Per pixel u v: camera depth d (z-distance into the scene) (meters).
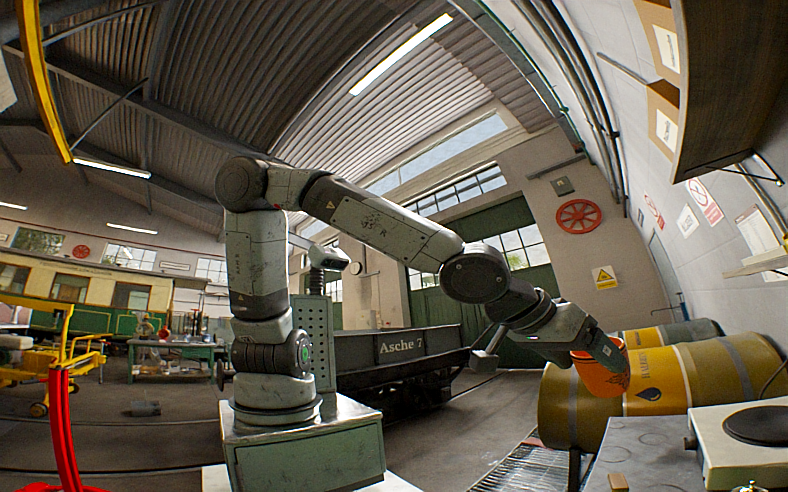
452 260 0.242
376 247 0.273
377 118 5.435
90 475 0.473
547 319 0.227
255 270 0.327
